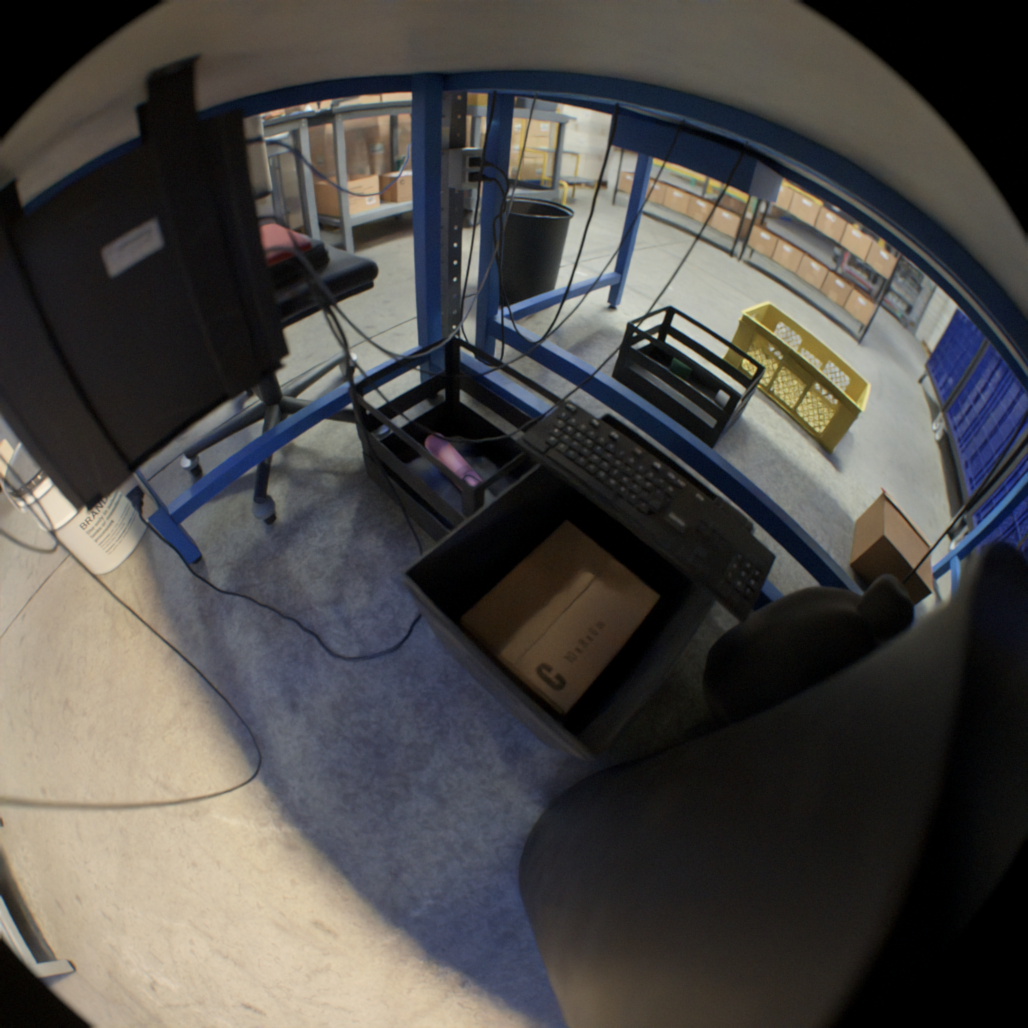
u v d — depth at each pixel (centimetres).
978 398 94.2
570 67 28.6
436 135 54.5
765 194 68.1
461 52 24.3
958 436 114.7
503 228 70.9
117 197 13.6
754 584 52.9
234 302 29.2
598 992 12.8
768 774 16.1
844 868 6.1
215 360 31.8
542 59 25.9
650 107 31.4
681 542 57.0
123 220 15.6
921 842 16.5
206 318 28.1
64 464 24.0
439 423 109.5
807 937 5.0
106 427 26.4
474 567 68.5
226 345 31.7
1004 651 11.9
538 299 120.6
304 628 81.1
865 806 7.4
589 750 46.9
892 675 11.7
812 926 5.3
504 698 62.8
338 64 24.0
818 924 5.1
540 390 81.5
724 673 63.2
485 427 103.9
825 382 108.6
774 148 24.6
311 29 9.9
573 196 279.9
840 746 11.7
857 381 118.4
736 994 5.3
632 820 28.2
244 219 24.3
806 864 8.0
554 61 26.2
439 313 95.1
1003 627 11.8
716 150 57.3
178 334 27.4
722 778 20.9
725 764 22.5
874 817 6.5
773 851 10.5
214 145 16.5
